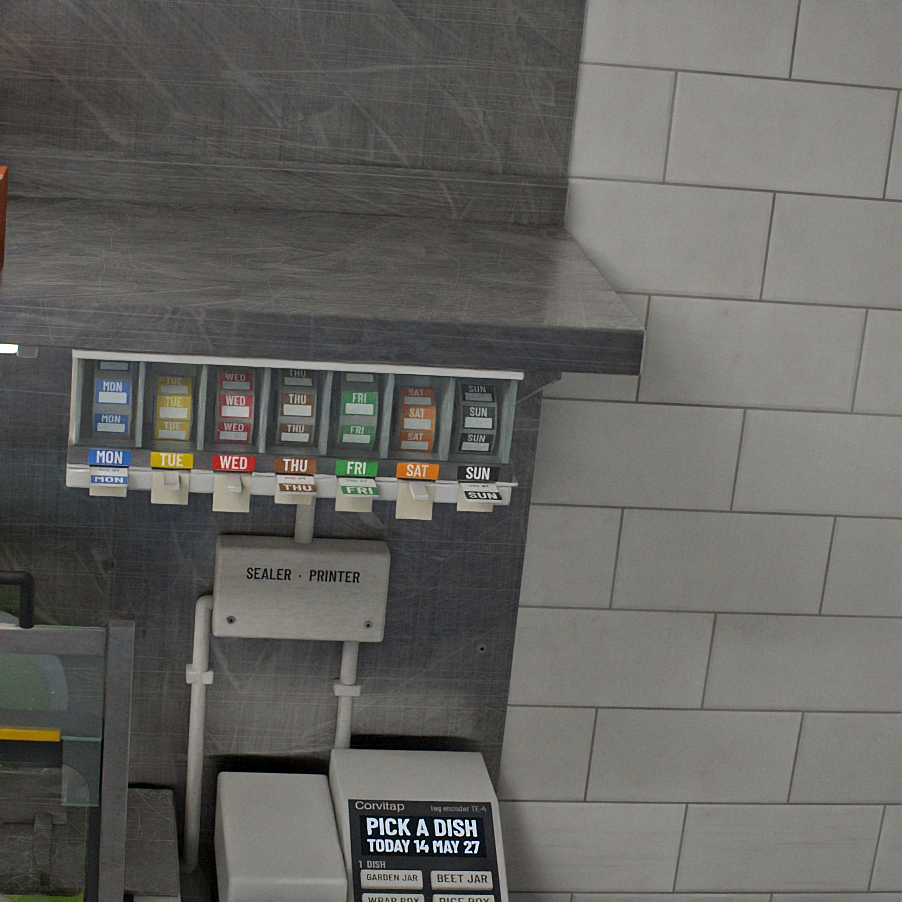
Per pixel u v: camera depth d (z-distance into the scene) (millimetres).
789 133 1948
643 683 2104
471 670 2070
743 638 2103
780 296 1996
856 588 2102
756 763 2149
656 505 2046
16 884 1867
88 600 1997
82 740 1772
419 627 2048
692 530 2059
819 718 2142
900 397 2044
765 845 2181
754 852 2182
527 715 2099
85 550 1982
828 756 2157
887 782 2176
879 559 2095
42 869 1872
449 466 1645
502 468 1651
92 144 1865
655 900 2184
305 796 2017
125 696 1758
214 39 1850
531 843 2144
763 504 2060
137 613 2008
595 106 1918
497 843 1958
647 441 2025
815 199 1971
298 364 1605
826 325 2011
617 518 2045
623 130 1928
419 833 1953
